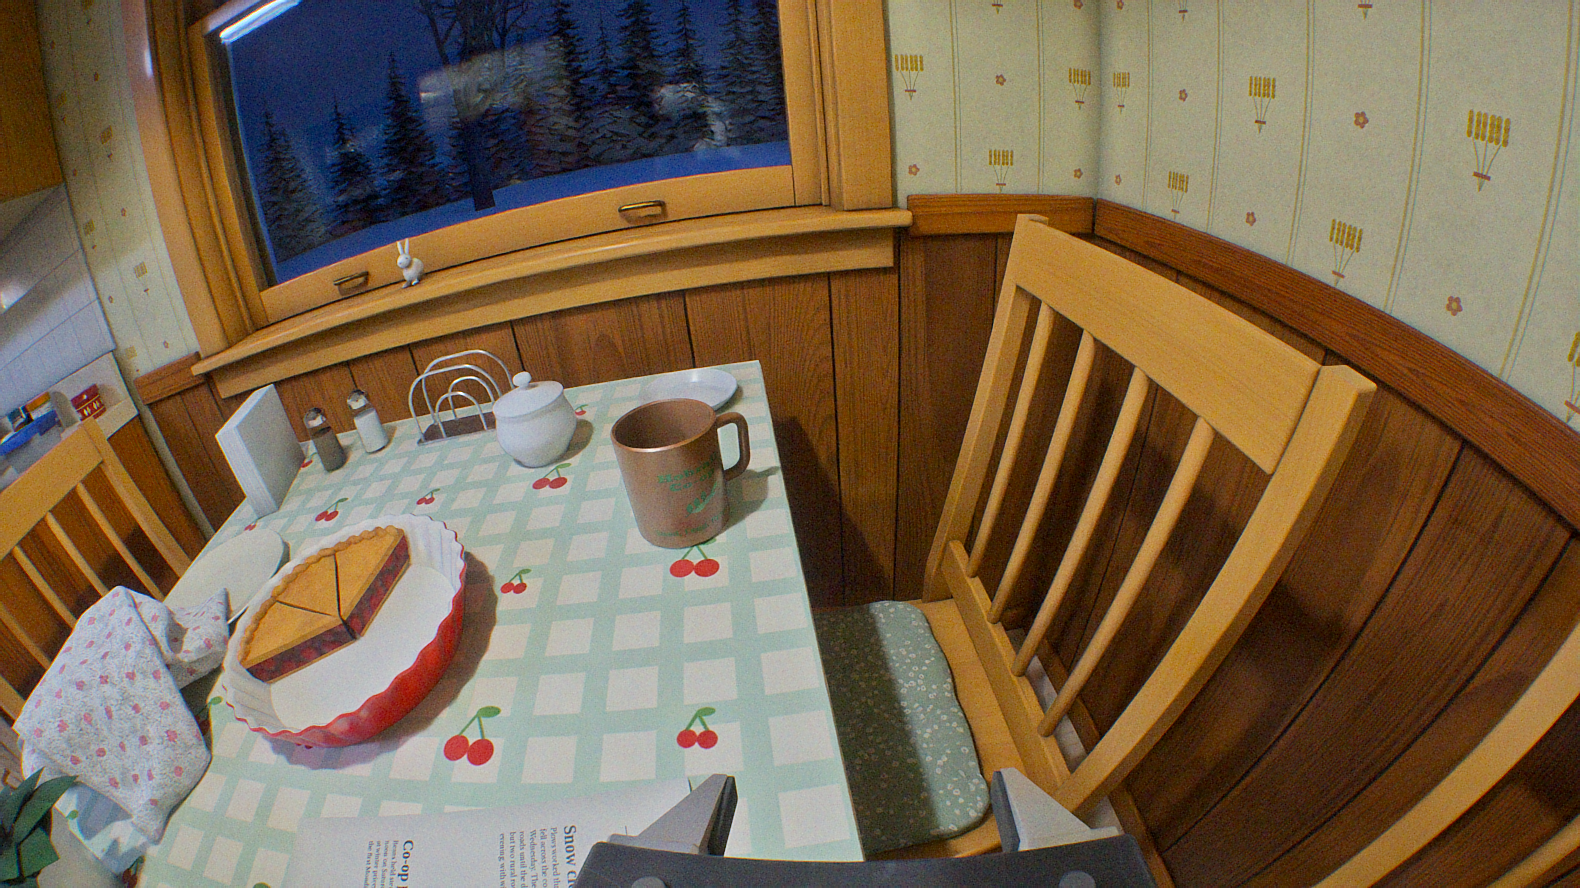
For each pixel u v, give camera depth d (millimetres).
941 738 566
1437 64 193
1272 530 250
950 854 482
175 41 399
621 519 492
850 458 959
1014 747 576
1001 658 567
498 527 493
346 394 762
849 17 584
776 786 283
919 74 646
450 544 414
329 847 226
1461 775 155
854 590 1127
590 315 772
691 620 390
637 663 360
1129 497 826
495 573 440
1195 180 546
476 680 347
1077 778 401
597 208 749
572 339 786
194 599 401
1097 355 857
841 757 298
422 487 562
